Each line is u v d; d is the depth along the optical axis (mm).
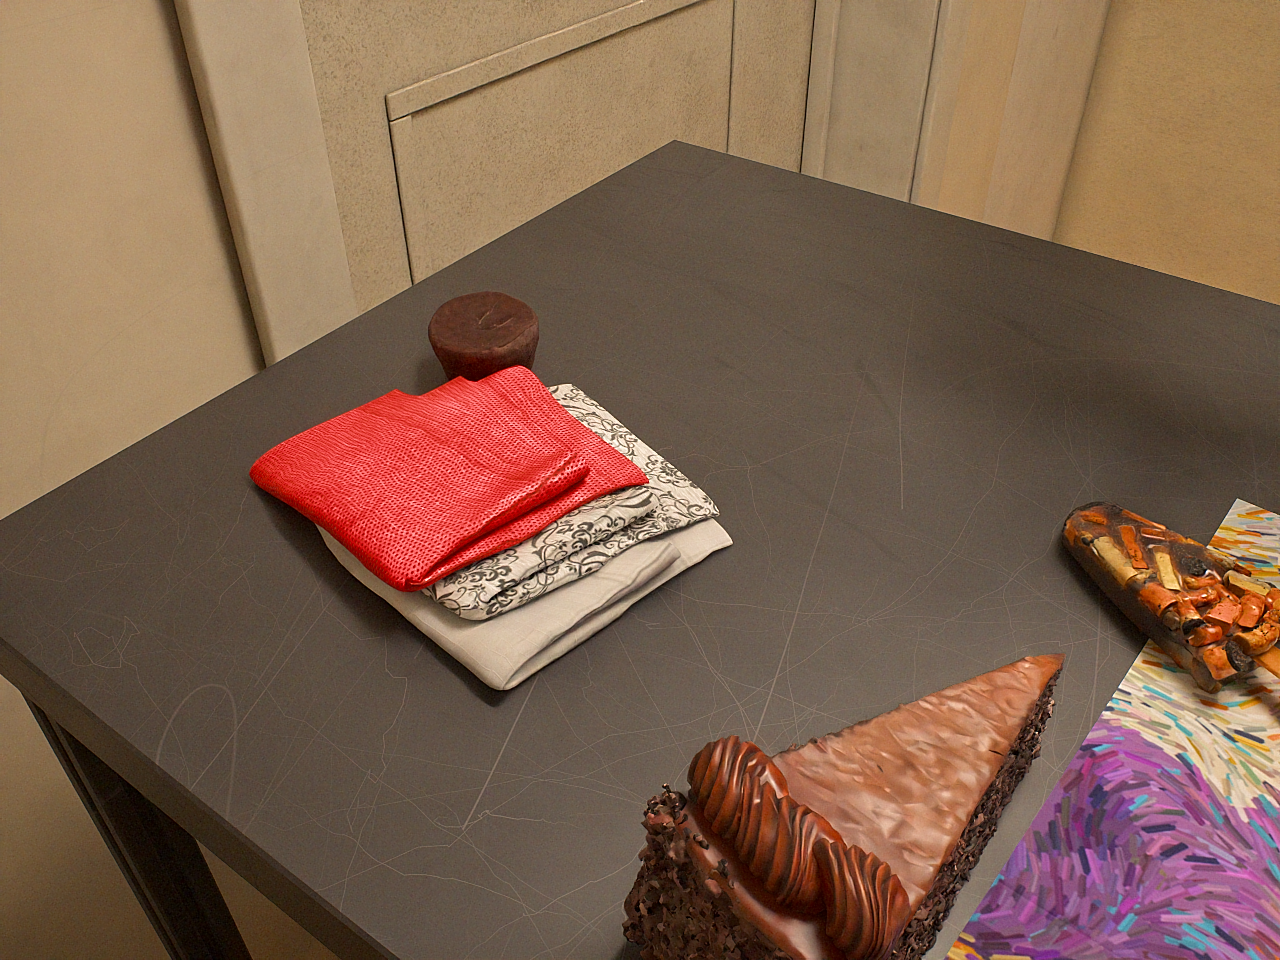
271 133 599
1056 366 521
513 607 382
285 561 417
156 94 554
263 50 575
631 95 1112
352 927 302
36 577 411
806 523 433
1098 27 1777
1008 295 574
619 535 409
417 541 382
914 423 485
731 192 676
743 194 673
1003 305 566
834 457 466
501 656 363
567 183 1085
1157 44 1768
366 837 324
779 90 1341
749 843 242
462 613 371
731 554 419
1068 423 485
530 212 1058
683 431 481
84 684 370
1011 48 1496
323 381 514
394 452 430
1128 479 454
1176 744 348
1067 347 534
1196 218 1869
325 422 469
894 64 1316
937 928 296
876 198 668
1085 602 398
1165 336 542
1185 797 332
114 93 536
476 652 366
